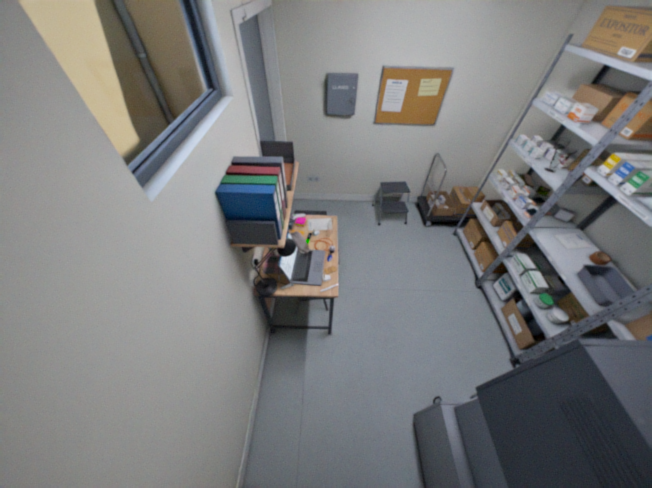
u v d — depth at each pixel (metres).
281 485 1.613
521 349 2.105
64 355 0.492
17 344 0.416
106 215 0.578
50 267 0.463
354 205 3.532
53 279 0.469
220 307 1.224
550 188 2.234
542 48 2.258
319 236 2.098
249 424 1.736
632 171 1.354
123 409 0.642
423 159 3.106
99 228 0.561
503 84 2.478
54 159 0.465
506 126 2.785
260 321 1.997
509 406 0.899
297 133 2.888
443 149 3.002
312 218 2.247
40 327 0.449
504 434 0.920
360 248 2.992
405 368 2.102
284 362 2.115
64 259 0.488
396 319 2.394
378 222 3.305
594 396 0.619
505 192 2.302
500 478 1.030
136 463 0.693
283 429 1.809
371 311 2.445
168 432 0.834
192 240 0.952
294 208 3.463
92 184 0.541
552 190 2.265
